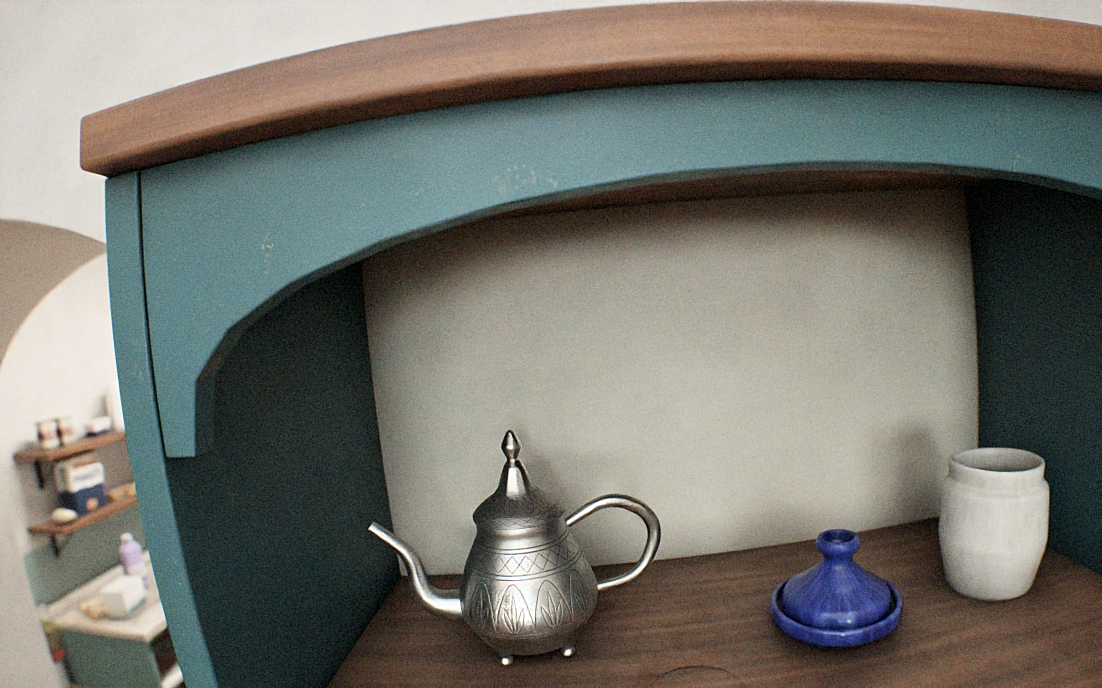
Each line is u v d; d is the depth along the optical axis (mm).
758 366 575
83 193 604
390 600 540
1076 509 412
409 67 227
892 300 565
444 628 481
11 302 900
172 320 260
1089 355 395
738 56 223
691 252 571
